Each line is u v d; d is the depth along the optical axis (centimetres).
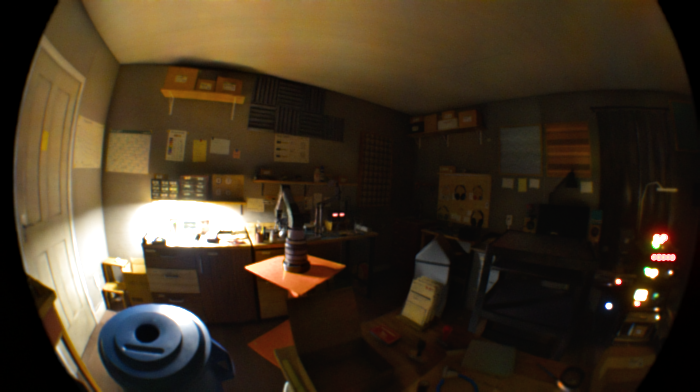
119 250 120.4
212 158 190.1
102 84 84.8
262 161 222.0
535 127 190.3
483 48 138.1
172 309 62.9
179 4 79.3
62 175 41.9
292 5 110.9
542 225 166.4
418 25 128.3
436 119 296.8
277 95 225.7
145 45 104.0
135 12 61.6
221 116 193.0
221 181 181.1
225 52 157.3
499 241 108.8
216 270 143.2
